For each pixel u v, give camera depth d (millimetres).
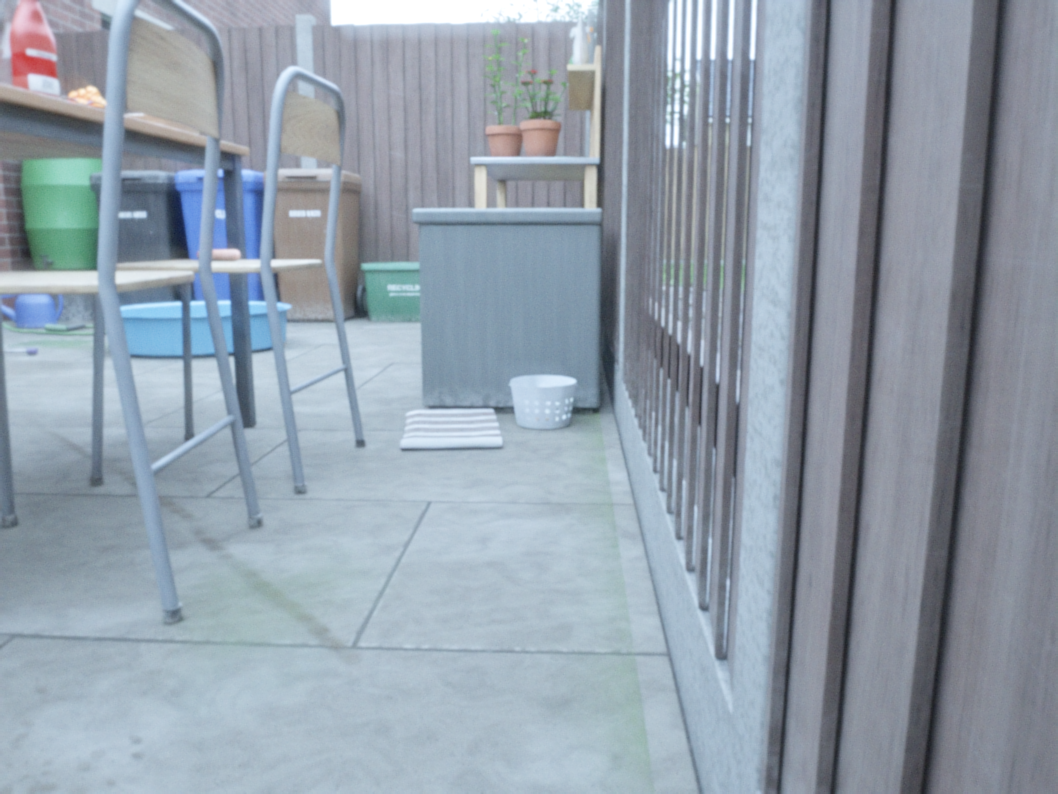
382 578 1302
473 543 1451
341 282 5002
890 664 342
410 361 3533
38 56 1447
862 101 375
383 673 1020
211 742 876
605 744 877
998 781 255
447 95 5285
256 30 5263
